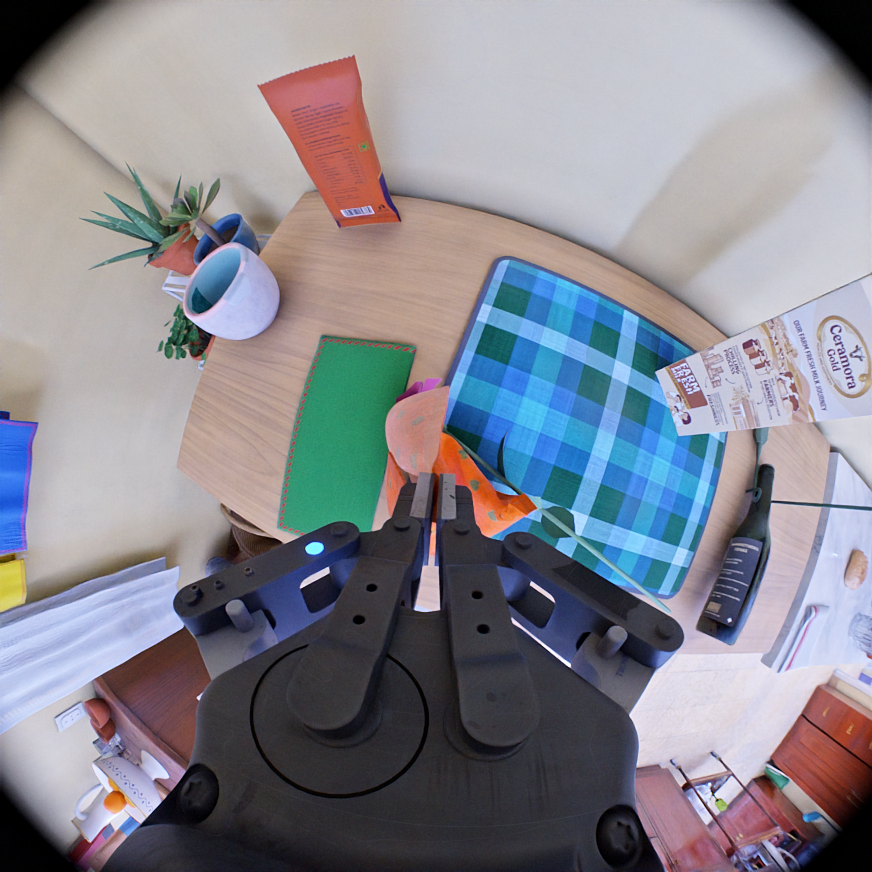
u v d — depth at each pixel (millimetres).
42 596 205
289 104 95
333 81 86
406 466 156
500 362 249
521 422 245
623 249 239
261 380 266
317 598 76
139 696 346
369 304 263
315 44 78
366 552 80
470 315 257
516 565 74
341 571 78
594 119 110
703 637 219
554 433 243
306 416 257
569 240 270
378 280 264
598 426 241
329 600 76
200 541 862
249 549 974
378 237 267
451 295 259
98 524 389
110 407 396
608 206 194
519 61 83
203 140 168
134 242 297
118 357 382
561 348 247
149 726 291
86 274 227
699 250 173
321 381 258
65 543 284
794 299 127
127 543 495
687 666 960
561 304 249
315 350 264
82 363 289
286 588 62
